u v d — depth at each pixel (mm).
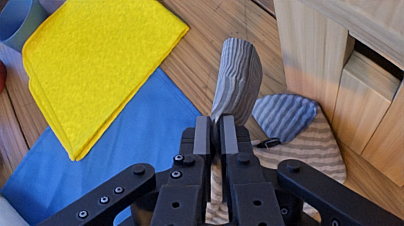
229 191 122
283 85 287
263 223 84
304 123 252
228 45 173
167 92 321
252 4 324
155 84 329
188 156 122
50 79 378
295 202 112
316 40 161
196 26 337
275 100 260
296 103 248
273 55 299
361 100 173
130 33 356
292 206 113
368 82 156
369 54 255
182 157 121
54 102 364
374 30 93
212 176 163
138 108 326
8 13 418
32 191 340
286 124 257
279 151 211
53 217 95
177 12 351
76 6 409
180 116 308
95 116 335
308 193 102
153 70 332
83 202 102
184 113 308
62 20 411
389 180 232
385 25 88
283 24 174
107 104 334
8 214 289
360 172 242
